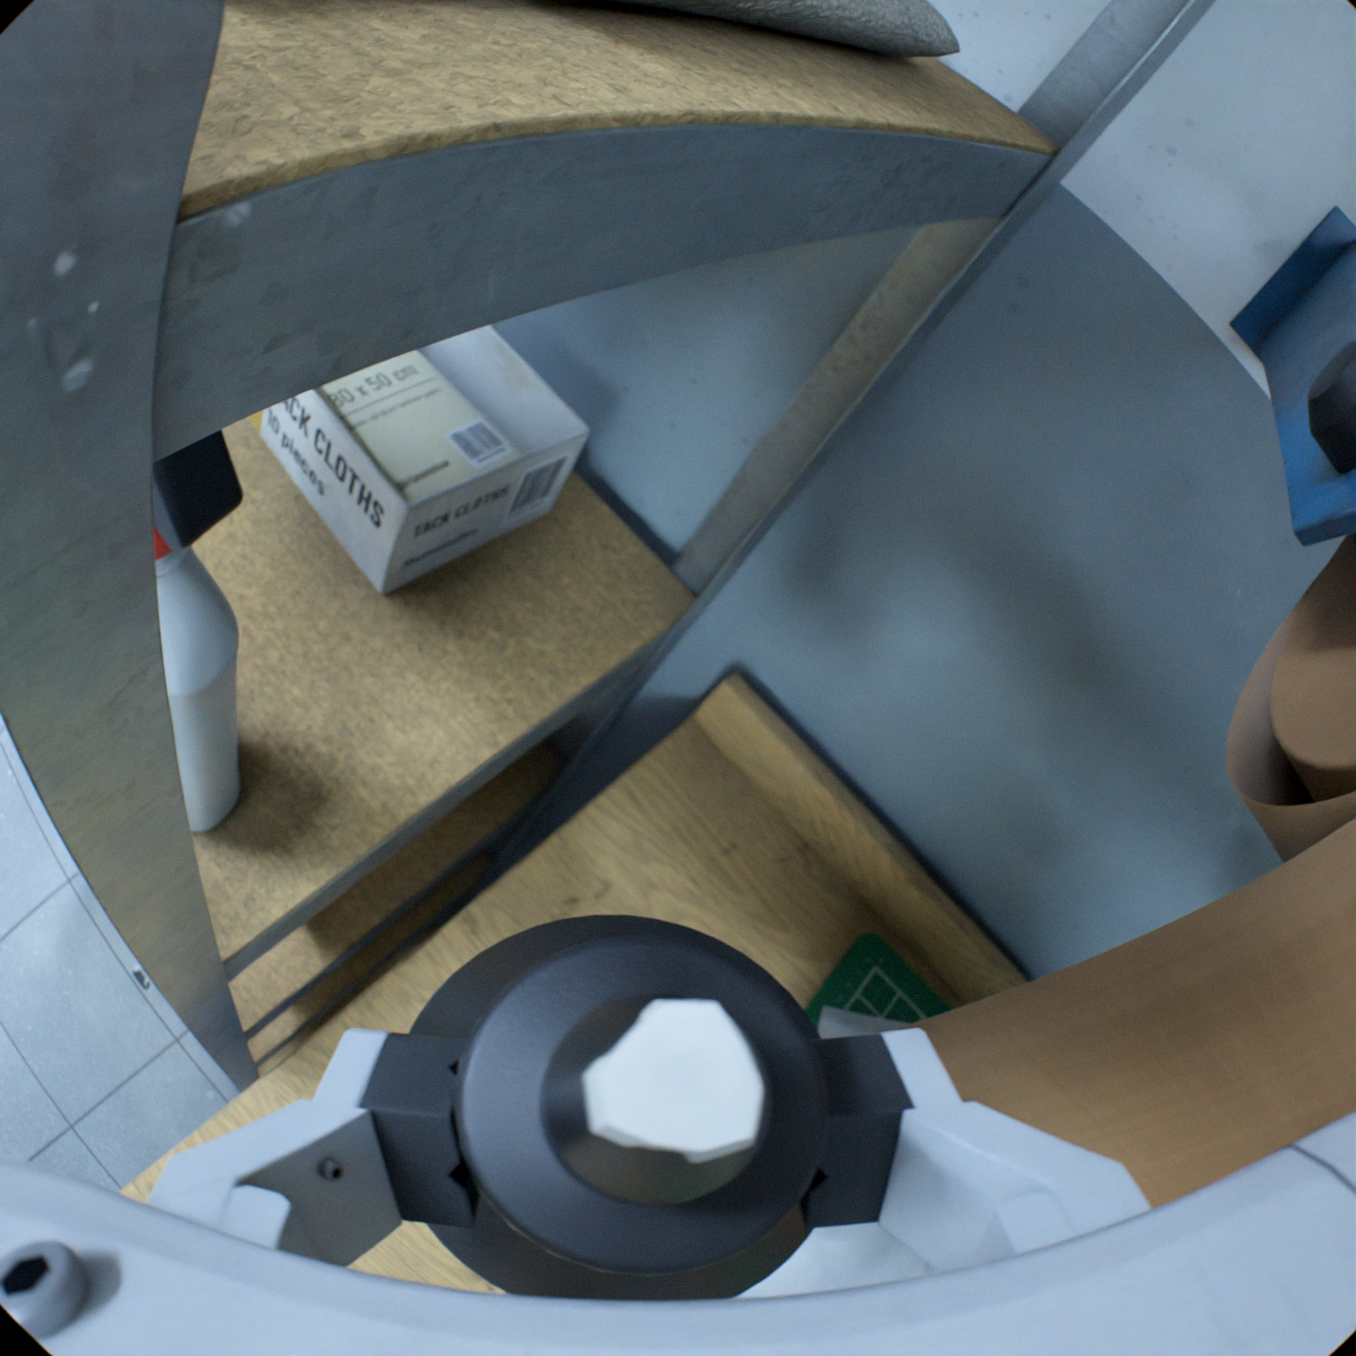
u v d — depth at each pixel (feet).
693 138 0.424
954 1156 0.238
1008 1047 0.483
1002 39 0.962
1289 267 0.885
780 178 0.536
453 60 0.342
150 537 0.345
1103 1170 0.205
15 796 3.492
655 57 0.444
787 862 1.968
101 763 0.445
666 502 1.902
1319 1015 0.326
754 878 1.910
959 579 1.567
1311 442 0.436
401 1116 0.248
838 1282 1.416
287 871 1.237
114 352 0.240
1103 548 1.361
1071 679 1.520
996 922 1.929
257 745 1.310
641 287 1.646
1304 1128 0.355
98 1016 3.227
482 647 1.589
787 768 1.940
